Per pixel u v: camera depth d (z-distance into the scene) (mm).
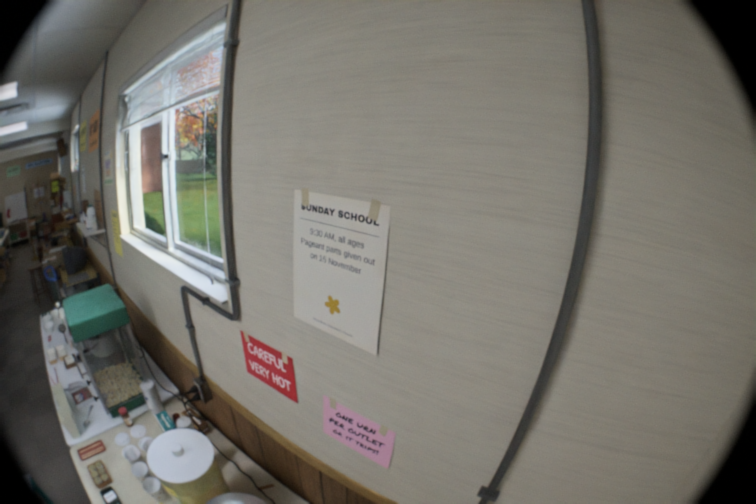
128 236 1481
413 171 483
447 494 603
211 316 981
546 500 462
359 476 763
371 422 671
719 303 252
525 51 342
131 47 1093
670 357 309
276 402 884
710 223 249
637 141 293
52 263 2534
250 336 860
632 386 350
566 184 364
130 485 828
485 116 401
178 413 1310
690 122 237
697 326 278
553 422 436
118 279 1836
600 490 391
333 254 610
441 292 505
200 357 1149
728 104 184
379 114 489
